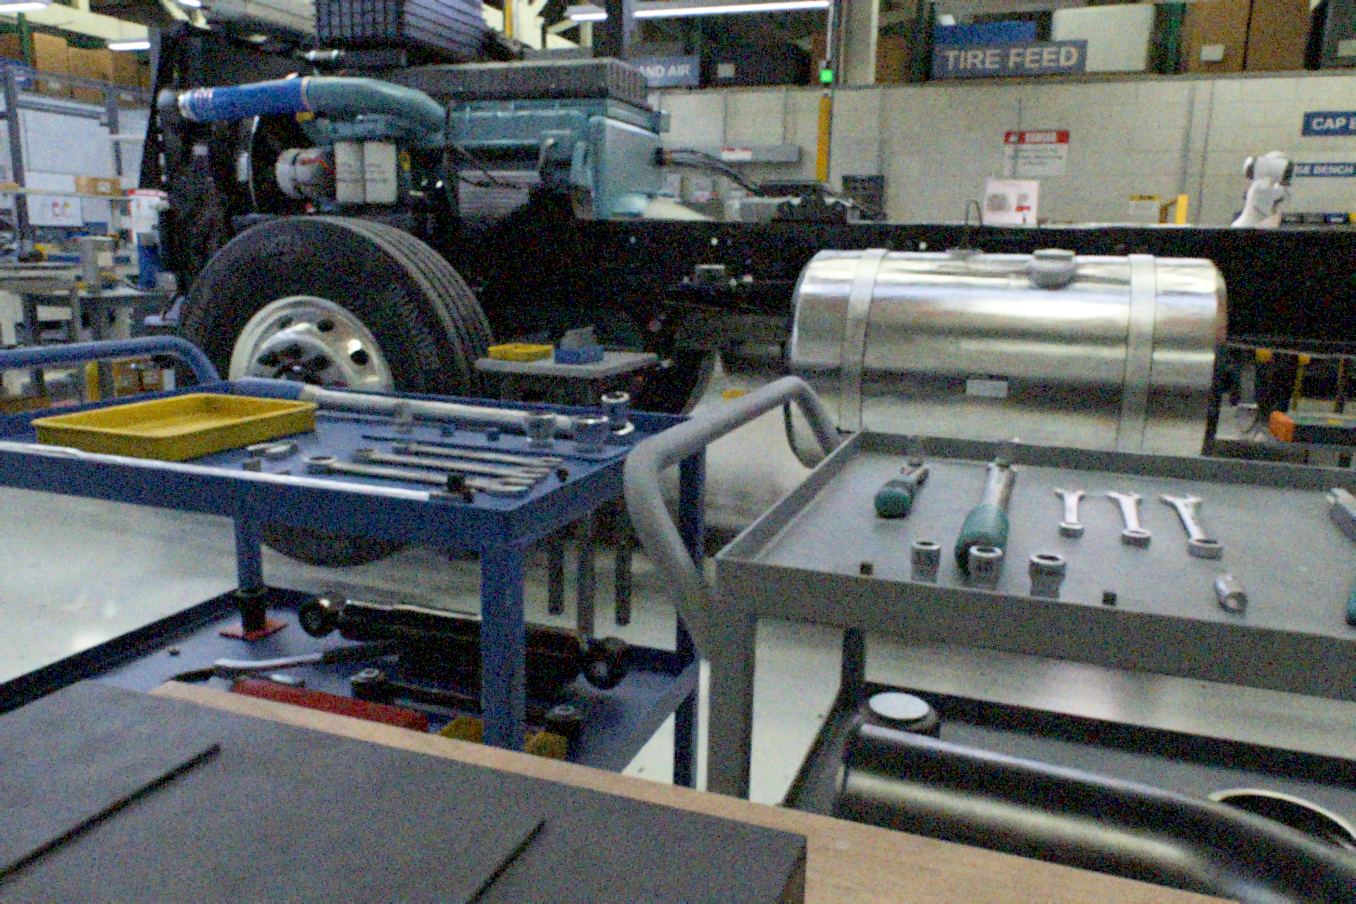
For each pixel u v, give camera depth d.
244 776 0.484
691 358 4.188
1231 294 2.783
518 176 3.557
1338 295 2.698
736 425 1.012
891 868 0.515
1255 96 8.658
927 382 2.448
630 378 2.882
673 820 0.455
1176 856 0.856
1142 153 9.025
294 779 0.482
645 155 3.804
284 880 0.406
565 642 1.343
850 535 0.930
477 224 3.522
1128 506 1.035
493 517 0.879
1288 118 8.607
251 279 2.982
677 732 1.439
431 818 0.452
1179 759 1.230
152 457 1.145
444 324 2.816
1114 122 9.054
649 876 0.414
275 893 0.398
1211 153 8.844
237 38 4.039
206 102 3.628
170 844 0.428
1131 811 0.886
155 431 1.317
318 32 3.789
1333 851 0.817
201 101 3.635
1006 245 2.955
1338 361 6.549
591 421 1.231
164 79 3.819
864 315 2.502
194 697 0.687
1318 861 0.806
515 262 3.499
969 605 0.697
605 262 3.387
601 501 1.060
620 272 3.375
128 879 0.404
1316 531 0.981
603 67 3.520
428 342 2.819
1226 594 0.751
